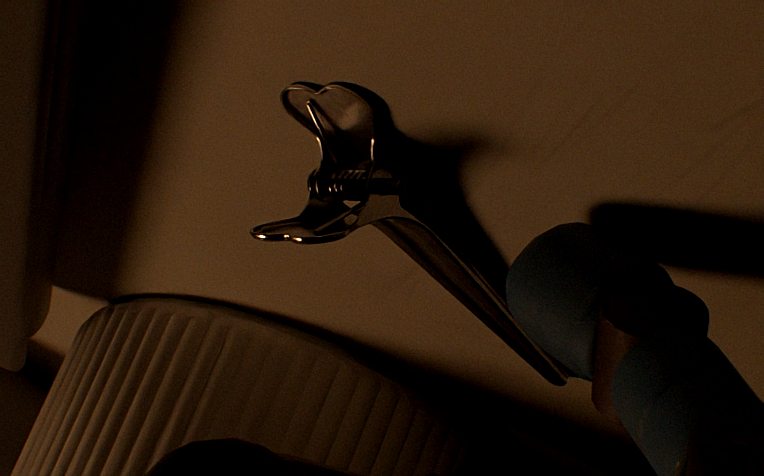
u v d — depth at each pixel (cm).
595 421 35.8
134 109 30.8
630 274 26.3
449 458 37.5
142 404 36.5
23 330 36.9
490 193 28.7
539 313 27.0
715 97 23.8
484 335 34.0
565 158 26.8
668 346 24.9
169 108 30.2
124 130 31.7
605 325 25.6
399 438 36.7
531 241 27.7
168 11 27.2
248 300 36.8
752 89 23.3
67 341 43.9
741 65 22.9
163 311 37.6
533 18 23.8
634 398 24.8
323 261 33.6
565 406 35.7
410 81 26.5
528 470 18.4
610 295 26.1
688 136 25.0
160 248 36.1
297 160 30.2
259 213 32.7
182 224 34.5
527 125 26.4
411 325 34.8
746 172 25.2
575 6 23.2
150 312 37.8
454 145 27.7
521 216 29.0
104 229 36.3
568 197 27.9
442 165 28.5
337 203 29.0
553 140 26.5
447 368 36.2
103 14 28.1
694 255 28.0
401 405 36.9
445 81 26.1
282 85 28.0
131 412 36.5
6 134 27.7
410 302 33.9
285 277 35.0
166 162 32.2
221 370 36.3
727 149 24.9
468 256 31.1
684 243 27.8
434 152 28.2
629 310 25.8
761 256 27.3
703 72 23.4
